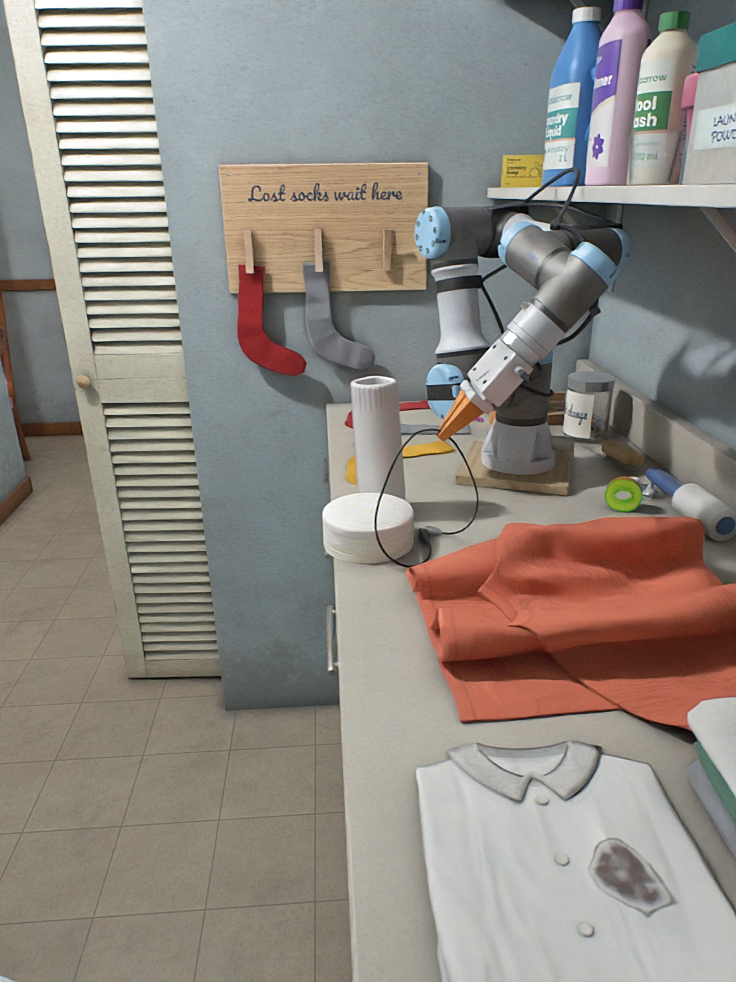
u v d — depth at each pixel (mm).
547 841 541
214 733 1956
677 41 932
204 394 1666
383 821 570
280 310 1601
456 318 1102
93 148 1584
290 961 1375
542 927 476
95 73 1532
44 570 2814
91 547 2992
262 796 1750
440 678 736
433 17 1396
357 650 782
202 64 1401
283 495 1784
